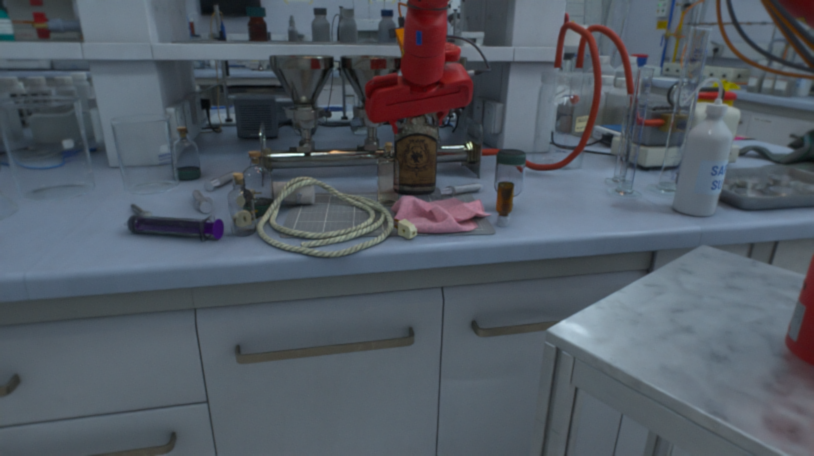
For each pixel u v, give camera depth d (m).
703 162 0.915
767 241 0.945
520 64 1.333
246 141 1.524
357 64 1.037
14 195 1.010
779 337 0.584
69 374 0.791
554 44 1.333
